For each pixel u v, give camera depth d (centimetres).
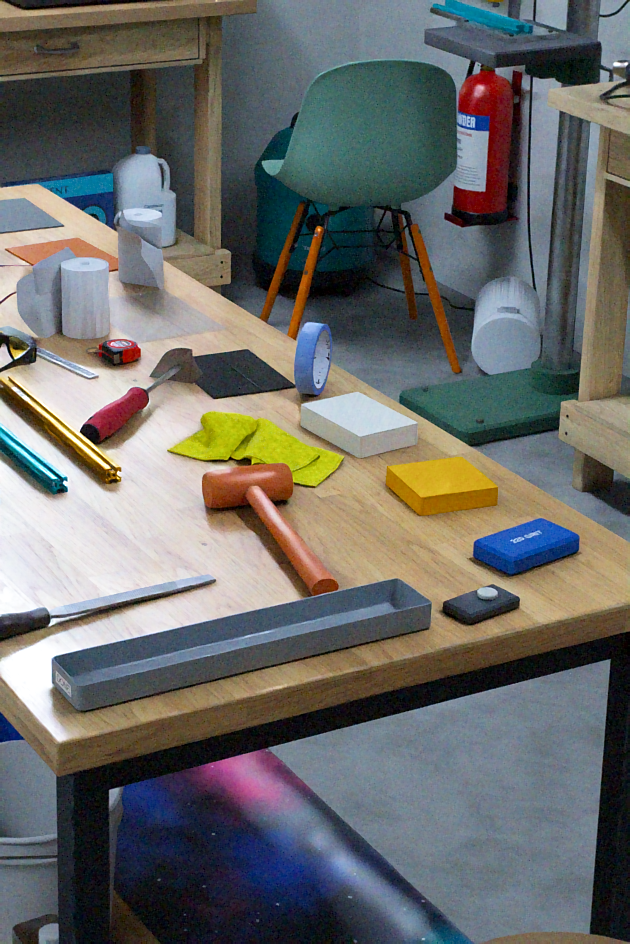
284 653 218.5
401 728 386.8
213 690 213.6
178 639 219.9
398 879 302.0
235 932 290.3
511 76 582.0
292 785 324.2
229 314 321.0
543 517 254.7
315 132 529.3
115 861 305.3
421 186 542.8
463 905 336.6
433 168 540.4
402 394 532.2
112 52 544.8
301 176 537.9
